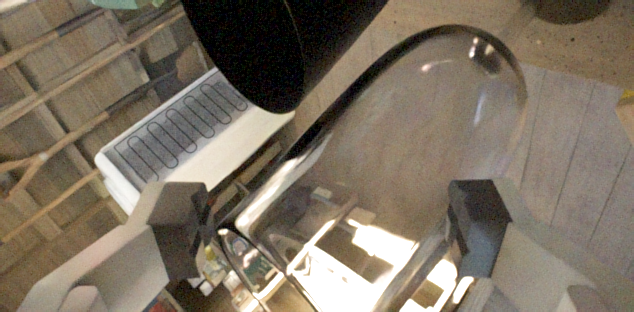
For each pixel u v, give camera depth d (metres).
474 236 0.094
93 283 0.083
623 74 0.221
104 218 2.186
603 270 0.079
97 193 2.110
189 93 1.911
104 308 0.080
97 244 0.088
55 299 0.076
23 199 1.802
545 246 0.084
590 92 1.089
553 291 0.085
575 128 1.176
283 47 0.243
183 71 2.048
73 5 1.743
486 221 0.091
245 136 1.947
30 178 1.738
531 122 1.264
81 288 0.078
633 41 0.209
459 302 1.915
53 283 0.079
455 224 0.105
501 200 0.096
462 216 0.097
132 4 0.655
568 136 1.206
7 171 1.718
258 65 0.236
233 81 0.230
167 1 2.042
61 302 0.076
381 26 0.319
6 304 1.959
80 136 1.825
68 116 1.879
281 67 0.236
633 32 0.207
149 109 2.166
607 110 1.086
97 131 2.003
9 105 1.675
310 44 0.167
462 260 0.098
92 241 2.181
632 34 0.207
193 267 0.101
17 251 1.913
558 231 1.441
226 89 1.940
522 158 1.366
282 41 0.244
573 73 0.239
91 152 2.015
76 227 2.049
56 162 1.908
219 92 1.907
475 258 0.098
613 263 1.357
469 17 0.264
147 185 0.104
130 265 0.091
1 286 1.878
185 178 1.740
